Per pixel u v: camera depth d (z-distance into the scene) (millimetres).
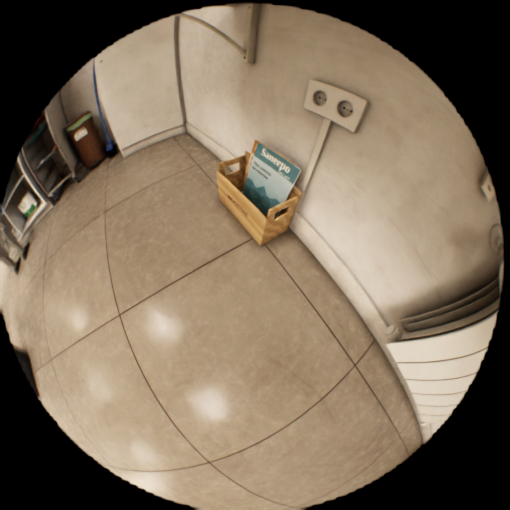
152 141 959
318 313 492
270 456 258
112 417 249
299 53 172
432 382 141
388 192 252
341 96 193
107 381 317
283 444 284
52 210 654
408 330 273
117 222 609
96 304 436
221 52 298
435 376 136
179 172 780
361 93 163
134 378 348
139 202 668
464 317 113
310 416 333
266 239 571
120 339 398
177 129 1004
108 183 751
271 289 521
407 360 223
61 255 502
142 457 184
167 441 256
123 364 362
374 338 449
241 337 448
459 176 90
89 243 548
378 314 404
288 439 293
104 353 363
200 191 707
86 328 386
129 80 427
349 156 288
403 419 253
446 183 124
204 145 921
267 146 454
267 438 297
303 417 332
